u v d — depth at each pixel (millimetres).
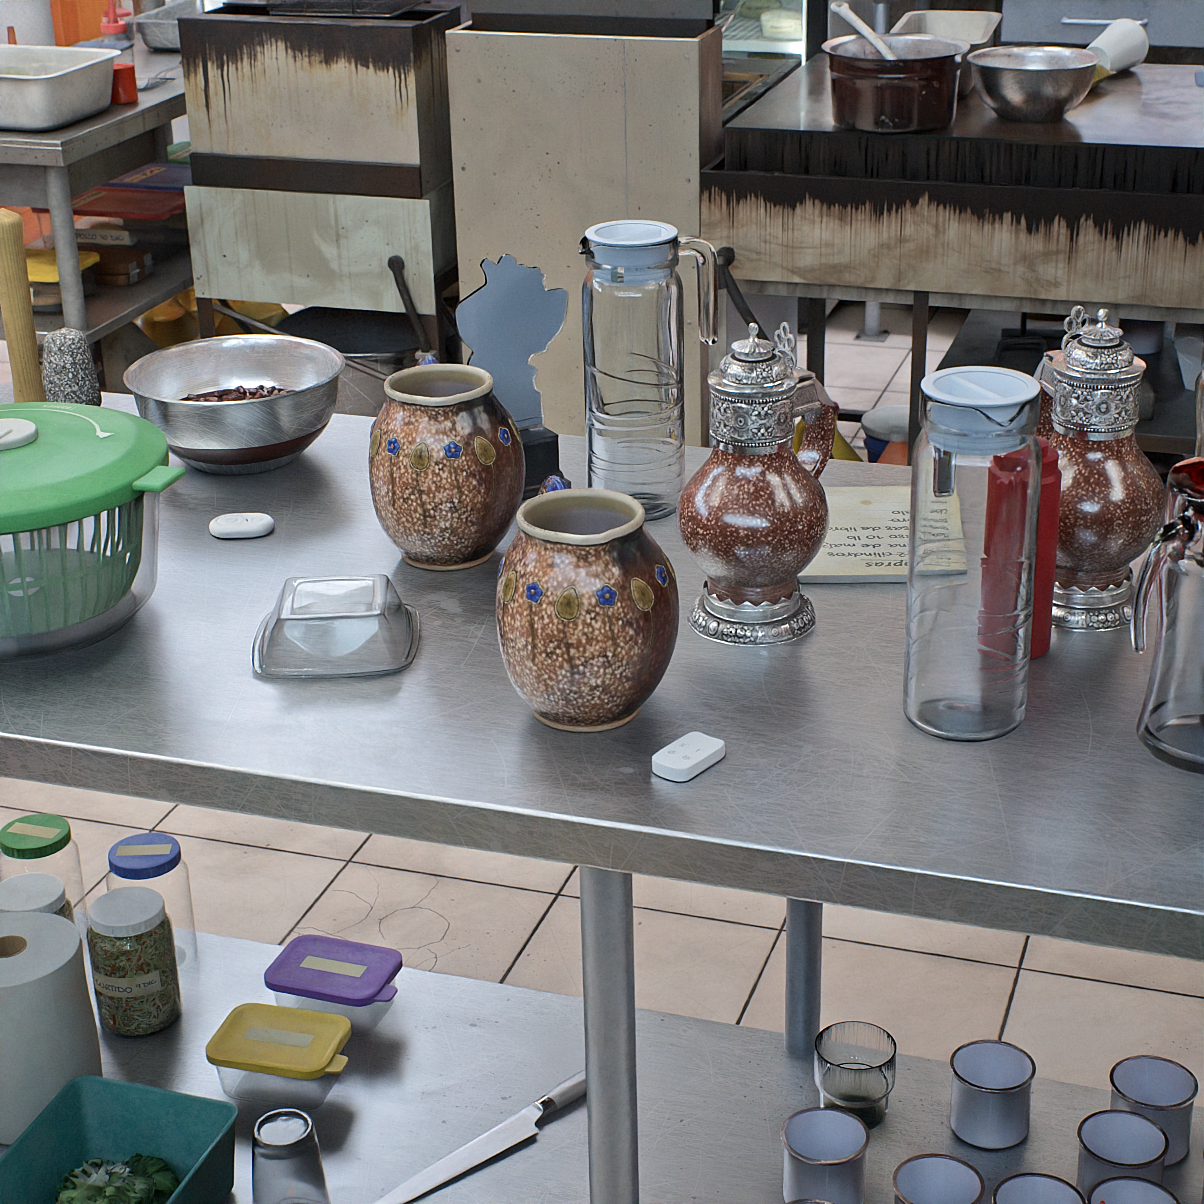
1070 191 3409
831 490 2065
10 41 3981
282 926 3060
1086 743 1609
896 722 1647
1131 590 1822
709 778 1574
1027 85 3494
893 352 5369
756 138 3582
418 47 3739
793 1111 2303
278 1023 2364
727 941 2997
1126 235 3409
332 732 1655
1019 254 3475
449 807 1557
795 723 1649
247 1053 2316
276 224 3925
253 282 3988
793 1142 2185
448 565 1929
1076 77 3500
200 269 4013
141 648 1800
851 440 4804
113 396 2397
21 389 2071
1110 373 1717
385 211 3845
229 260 3986
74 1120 2231
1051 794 1541
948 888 1452
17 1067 2246
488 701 1696
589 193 3741
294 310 5828
